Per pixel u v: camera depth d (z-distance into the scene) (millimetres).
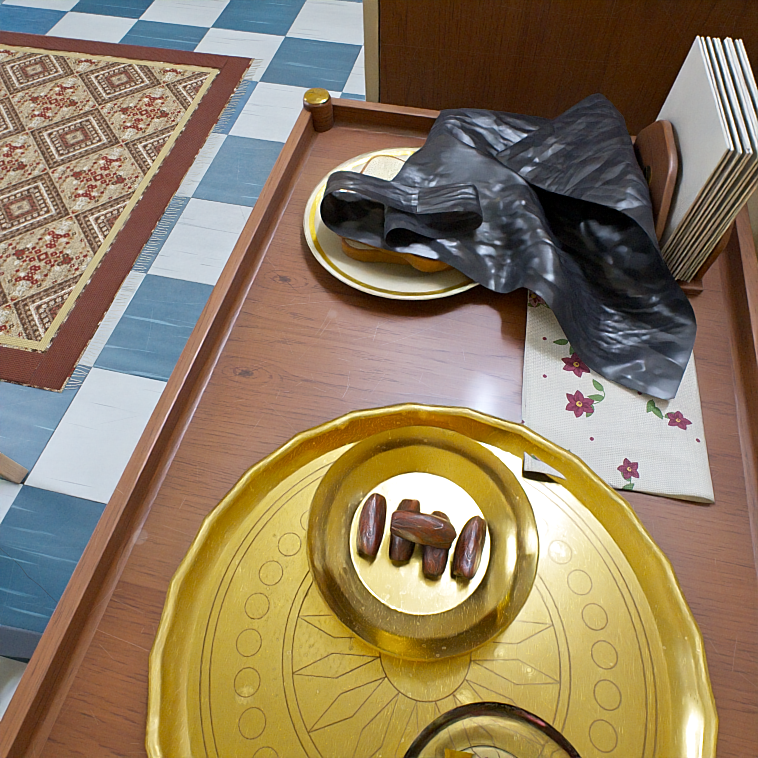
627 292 444
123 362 1291
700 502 361
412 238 437
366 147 553
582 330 417
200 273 1432
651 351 408
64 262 1453
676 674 304
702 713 288
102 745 296
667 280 406
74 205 1565
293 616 325
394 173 479
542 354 419
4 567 1052
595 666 310
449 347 427
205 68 1913
